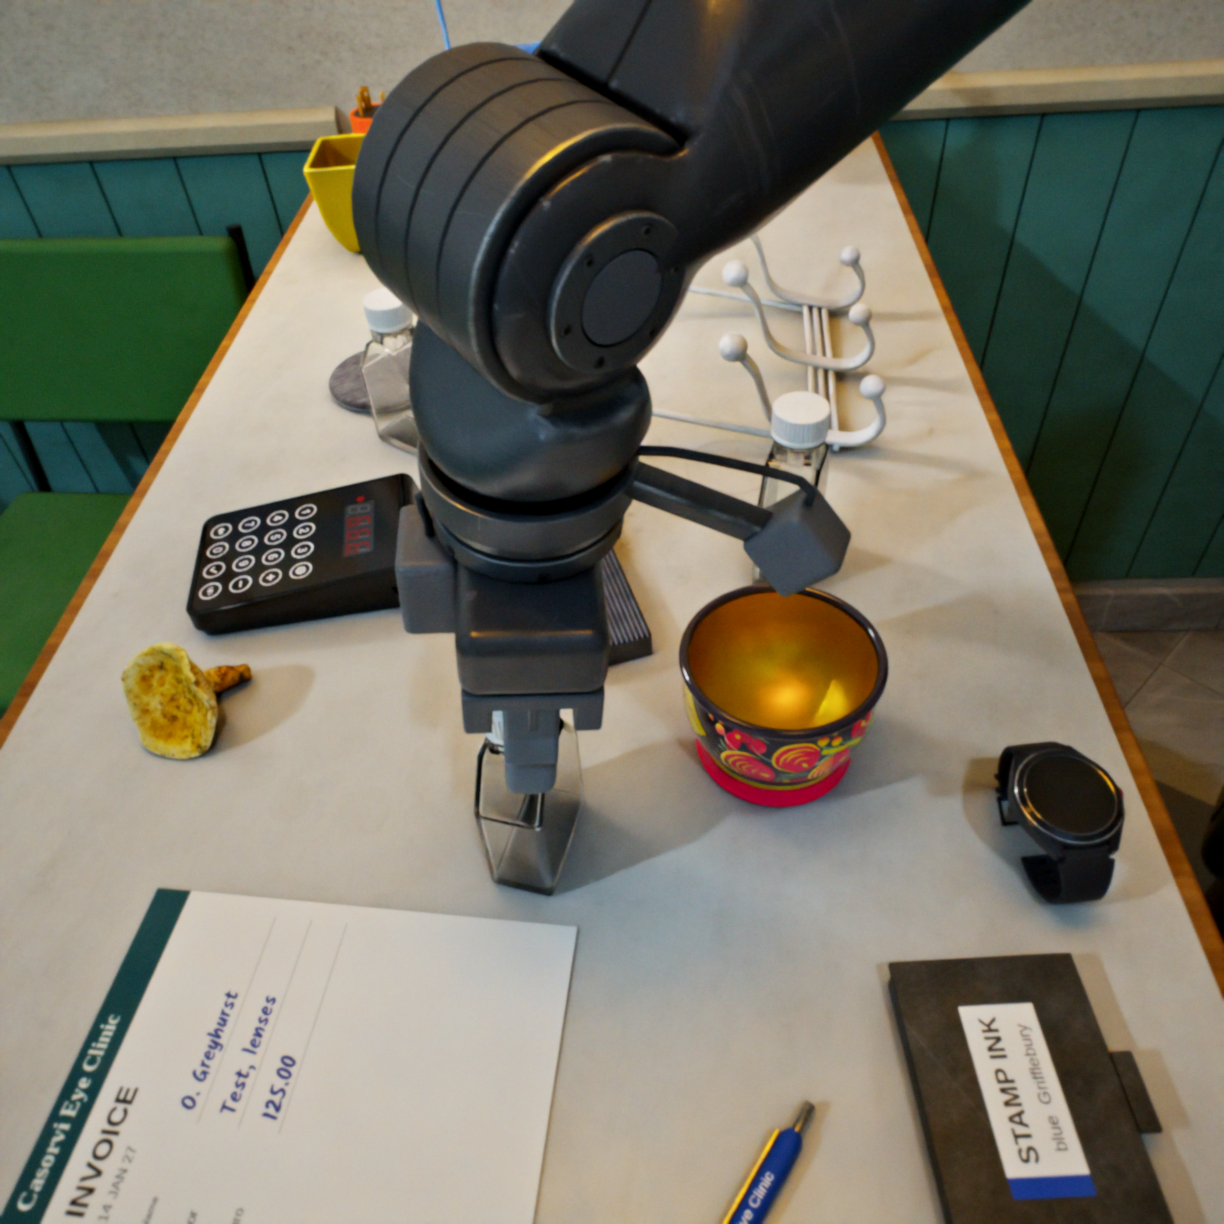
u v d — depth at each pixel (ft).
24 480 5.377
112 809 1.717
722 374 2.557
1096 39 3.666
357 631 1.985
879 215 3.144
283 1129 1.327
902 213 3.144
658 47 0.766
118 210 4.271
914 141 3.927
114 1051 1.416
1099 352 4.552
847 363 2.478
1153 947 1.430
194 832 1.673
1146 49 3.682
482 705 1.041
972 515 2.113
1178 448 4.908
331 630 1.991
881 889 1.521
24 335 4.259
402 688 1.870
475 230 0.709
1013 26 3.647
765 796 1.620
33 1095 1.383
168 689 1.784
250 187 4.173
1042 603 1.920
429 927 1.520
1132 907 1.475
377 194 0.788
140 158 4.108
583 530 0.969
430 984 1.456
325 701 1.860
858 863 1.554
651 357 2.637
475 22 3.714
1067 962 1.372
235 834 1.665
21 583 4.321
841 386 2.485
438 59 0.781
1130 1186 1.178
